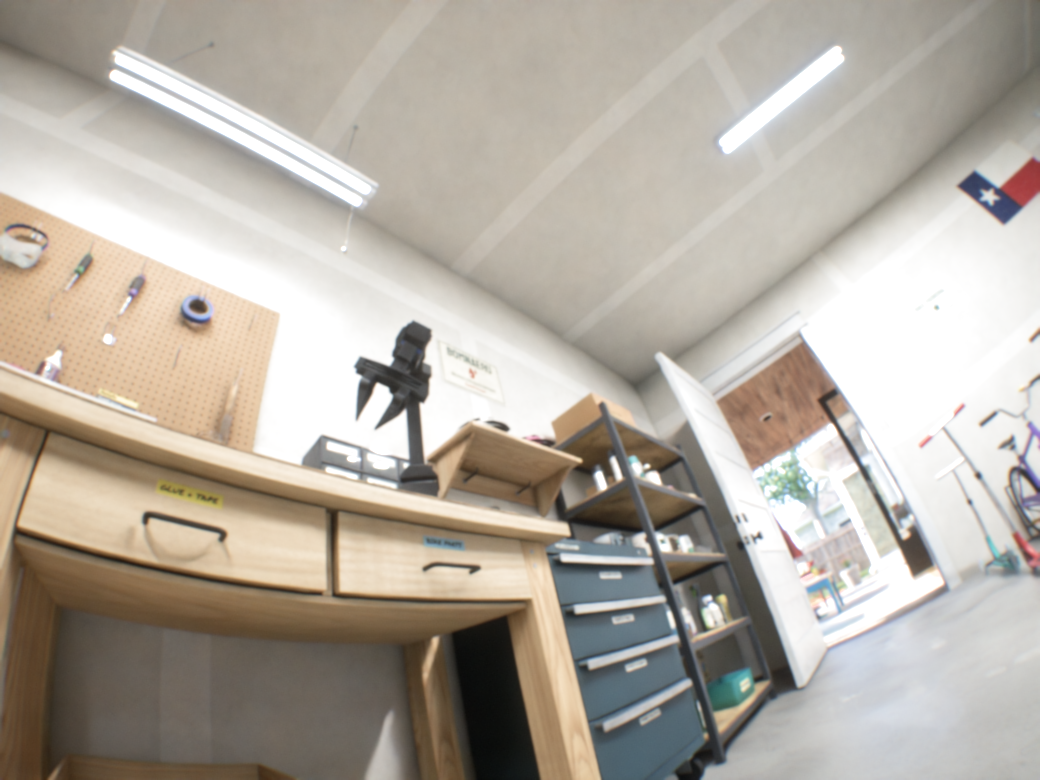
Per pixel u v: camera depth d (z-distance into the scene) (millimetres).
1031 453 1578
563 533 1004
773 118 2230
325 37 1569
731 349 3733
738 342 3697
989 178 2007
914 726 643
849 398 2777
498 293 3134
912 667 1057
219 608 562
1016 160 1781
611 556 1389
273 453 1230
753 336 3595
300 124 1891
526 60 1861
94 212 1079
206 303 1248
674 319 3713
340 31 1565
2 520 288
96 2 990
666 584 1582
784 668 2434
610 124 2218
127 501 428
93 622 615
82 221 1027
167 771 500
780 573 2363
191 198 1484
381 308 2061
